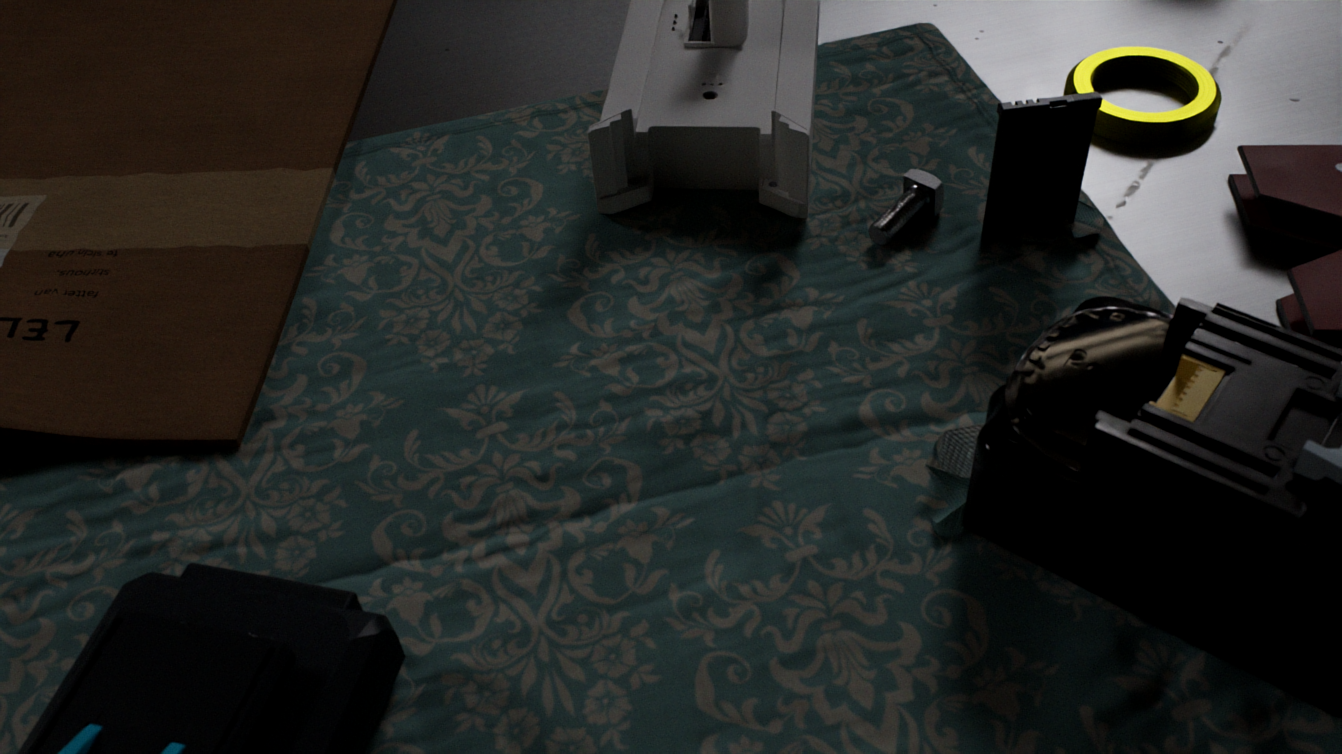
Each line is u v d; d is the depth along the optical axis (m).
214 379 0.428
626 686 0.341
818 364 0.421
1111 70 0.526
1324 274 0.415
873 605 0.354
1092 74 0.516
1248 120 0.503
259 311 0.451
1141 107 0.513
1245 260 0.446
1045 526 0.342
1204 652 0.338
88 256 0.479
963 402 0.406
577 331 0.440
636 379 0.422
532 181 0.502
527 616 0.359
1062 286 0.441
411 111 0.543
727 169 0.483
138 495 0.399
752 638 0.349
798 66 0.491
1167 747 0.319
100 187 0.510
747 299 0.446
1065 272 0.446
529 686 0.343
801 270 0.455
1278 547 0.307
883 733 0.327
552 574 0.368
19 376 0.429
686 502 0.384
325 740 0.305
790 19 0.516
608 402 0.415
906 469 0.387
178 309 0.454
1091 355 0.351
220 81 0.562
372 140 0.528
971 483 0.354
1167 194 0.474
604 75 0.554
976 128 0.508
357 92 0.549
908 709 0.331
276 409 0.422
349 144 0.527
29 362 0.435
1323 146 0.462
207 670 0.302
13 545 0.388
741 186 0.488
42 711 0.347
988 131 0.507
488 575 0.369
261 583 0.340
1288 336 0.336
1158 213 0.466
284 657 0.305
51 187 0.512
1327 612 0.298
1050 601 0.352
